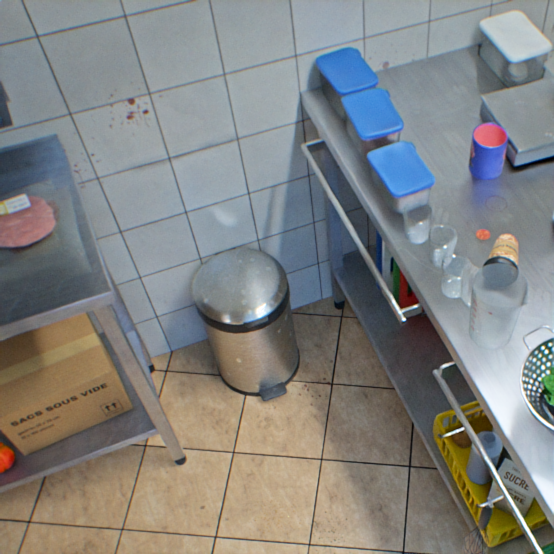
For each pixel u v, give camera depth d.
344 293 2.563
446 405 2.316
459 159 1.907
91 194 2.008
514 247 1.684
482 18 2.101
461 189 1.853
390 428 2.539
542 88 1.956
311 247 2.555
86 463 2.441
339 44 1.969
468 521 2.129
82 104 1.796
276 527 2.349
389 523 2.366
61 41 1.658
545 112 1.908
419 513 2.386
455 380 2.364
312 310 2.783
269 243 2.451
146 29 1.718
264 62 1.916
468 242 1.765
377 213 1.804
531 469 1.469
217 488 2.410
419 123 1.972
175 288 2.429
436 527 2.364
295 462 2.465
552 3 2.165
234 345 2.325
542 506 1.459
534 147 1.846
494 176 1.869
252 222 2.343
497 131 1.840
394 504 2.399
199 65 1.846
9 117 1.599
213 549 2.309
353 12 1.912
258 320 2.222
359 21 1.940
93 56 1.715
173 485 2.410
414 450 2.500
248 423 2.534
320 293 2.778
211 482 2.420
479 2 2.054
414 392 2.337
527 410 1.537
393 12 1.962
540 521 2.075
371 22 1.958
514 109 1.911
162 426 2.219
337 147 1.917
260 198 2.278
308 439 2.509
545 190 1.860
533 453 1.487
